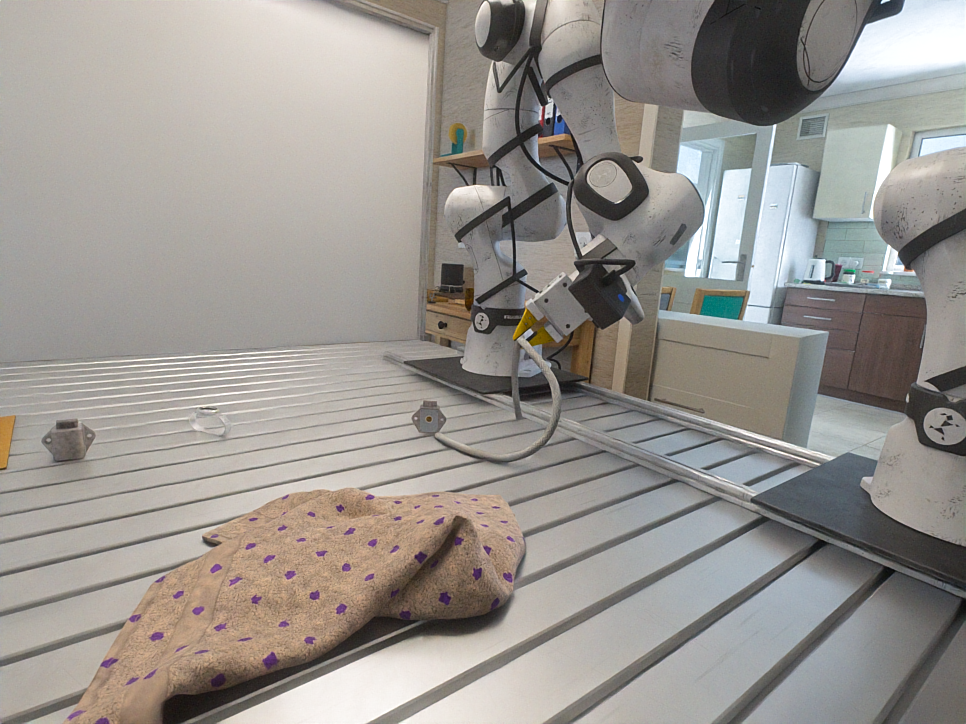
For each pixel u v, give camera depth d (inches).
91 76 42.28
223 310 51.54
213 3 46.26
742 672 14.74
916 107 165.59
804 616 17.33
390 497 23.35
